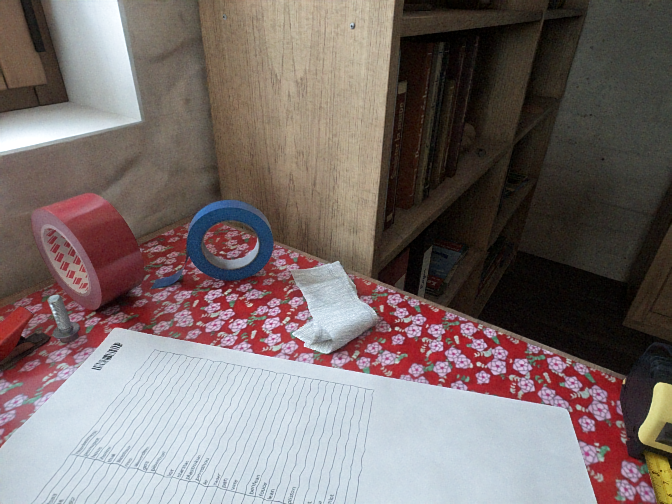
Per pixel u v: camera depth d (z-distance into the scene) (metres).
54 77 0.656
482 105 1.181
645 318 1.682
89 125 0.571
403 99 0.623
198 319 0.465
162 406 0.366
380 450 0.336
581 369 0.417
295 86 0.550
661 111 1.726
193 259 0.501
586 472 0.325
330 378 0.397
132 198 0.609
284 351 0.427
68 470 0.315
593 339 1.711
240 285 0.521
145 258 0.567
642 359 0.353
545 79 1.752
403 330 0.458
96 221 0.426
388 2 0.442
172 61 0.599
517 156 1.938
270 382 0.391
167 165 0.645
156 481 0.309
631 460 0.335
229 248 0.595
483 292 1.752
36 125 0.564
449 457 0.332
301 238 0.662
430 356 0.426
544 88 1.767
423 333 0.455
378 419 0.360
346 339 0.429
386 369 0.410
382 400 0.377
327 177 0.583
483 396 0.384
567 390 0.394
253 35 0.554
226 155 0.679
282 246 0.606
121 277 0.443
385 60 0.470
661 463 0.325
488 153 1.096
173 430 0.346
